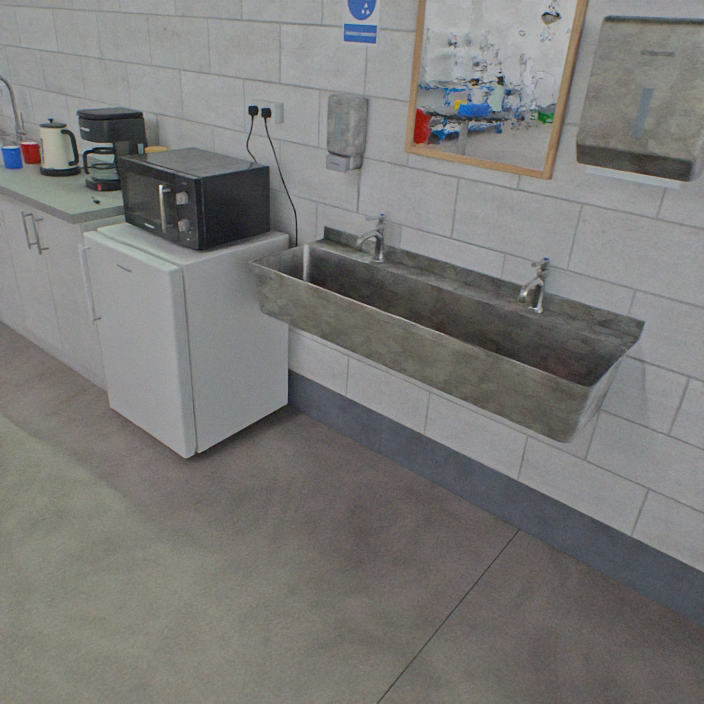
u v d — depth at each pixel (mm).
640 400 1796
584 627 1889
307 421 2783
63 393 2875
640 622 1916
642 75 1399
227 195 2197
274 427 2728
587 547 2089
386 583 1996
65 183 2734
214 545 2099
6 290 3117
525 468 2142
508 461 2179
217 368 2394
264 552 2084
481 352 1608
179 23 2492
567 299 1820
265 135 2397
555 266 1823
